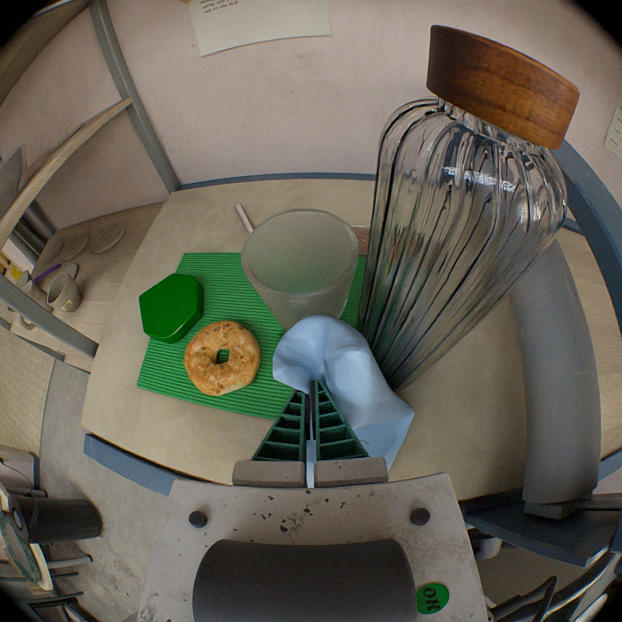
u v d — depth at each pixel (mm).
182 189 499
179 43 220
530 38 108
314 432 128
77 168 431
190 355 276
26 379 1249
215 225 407
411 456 239
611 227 90
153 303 319
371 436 245
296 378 143
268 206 414
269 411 270
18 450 812
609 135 160
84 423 273
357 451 107
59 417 1111
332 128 396
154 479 254
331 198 410
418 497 68
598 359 265
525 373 202
